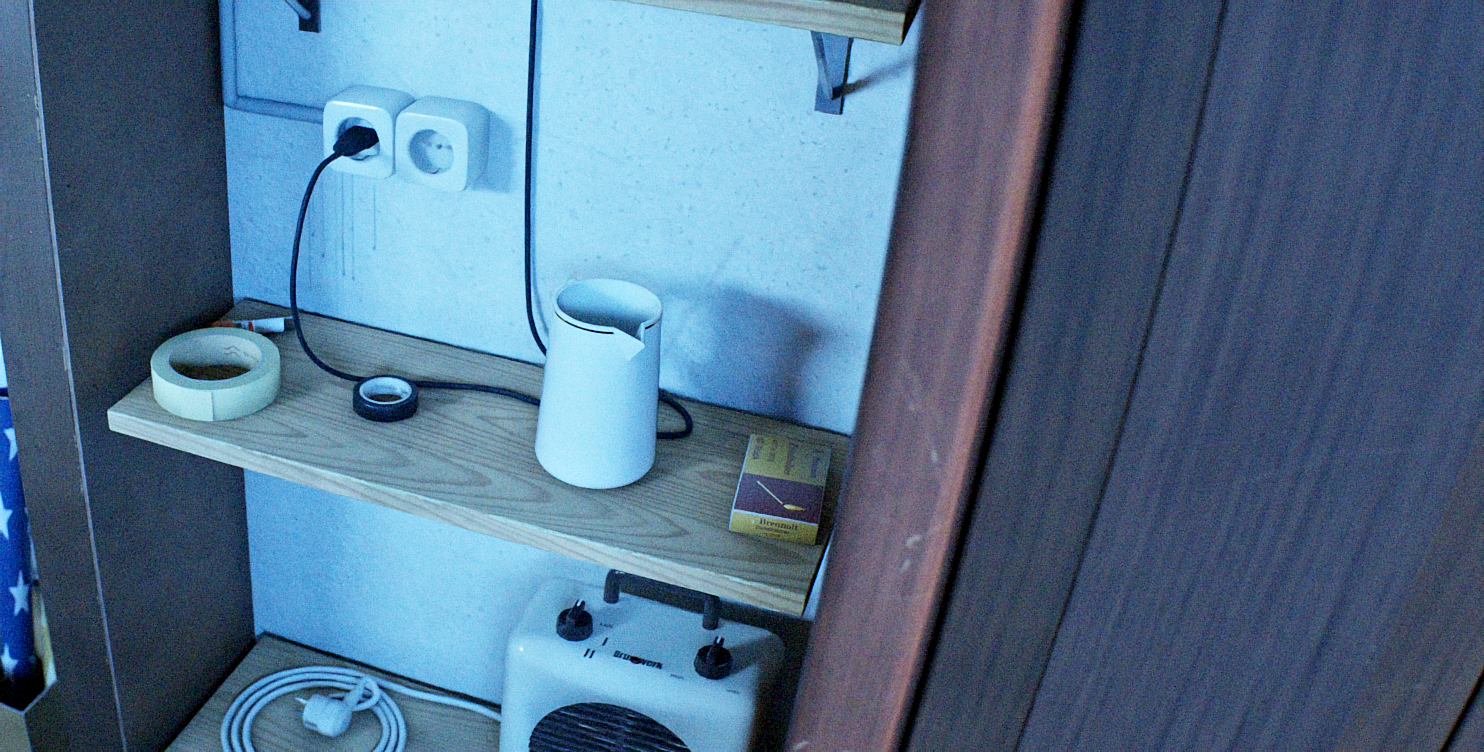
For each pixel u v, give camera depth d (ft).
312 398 3.978
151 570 4.452
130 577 4.341
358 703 4.849
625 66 3.682
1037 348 1.573
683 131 3.694
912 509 1.723
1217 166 1.383
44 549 4.234
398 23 3.902
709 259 3.825
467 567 4.673
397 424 3.865
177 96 4.019
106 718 4.496
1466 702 1.517
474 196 4.047
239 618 5.102
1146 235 1.460
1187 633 1.627
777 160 3.618
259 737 4.695
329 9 3.972
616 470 3.550
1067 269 1.517
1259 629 1.580
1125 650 1.675
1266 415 1.470
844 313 3.724
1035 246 1.532
